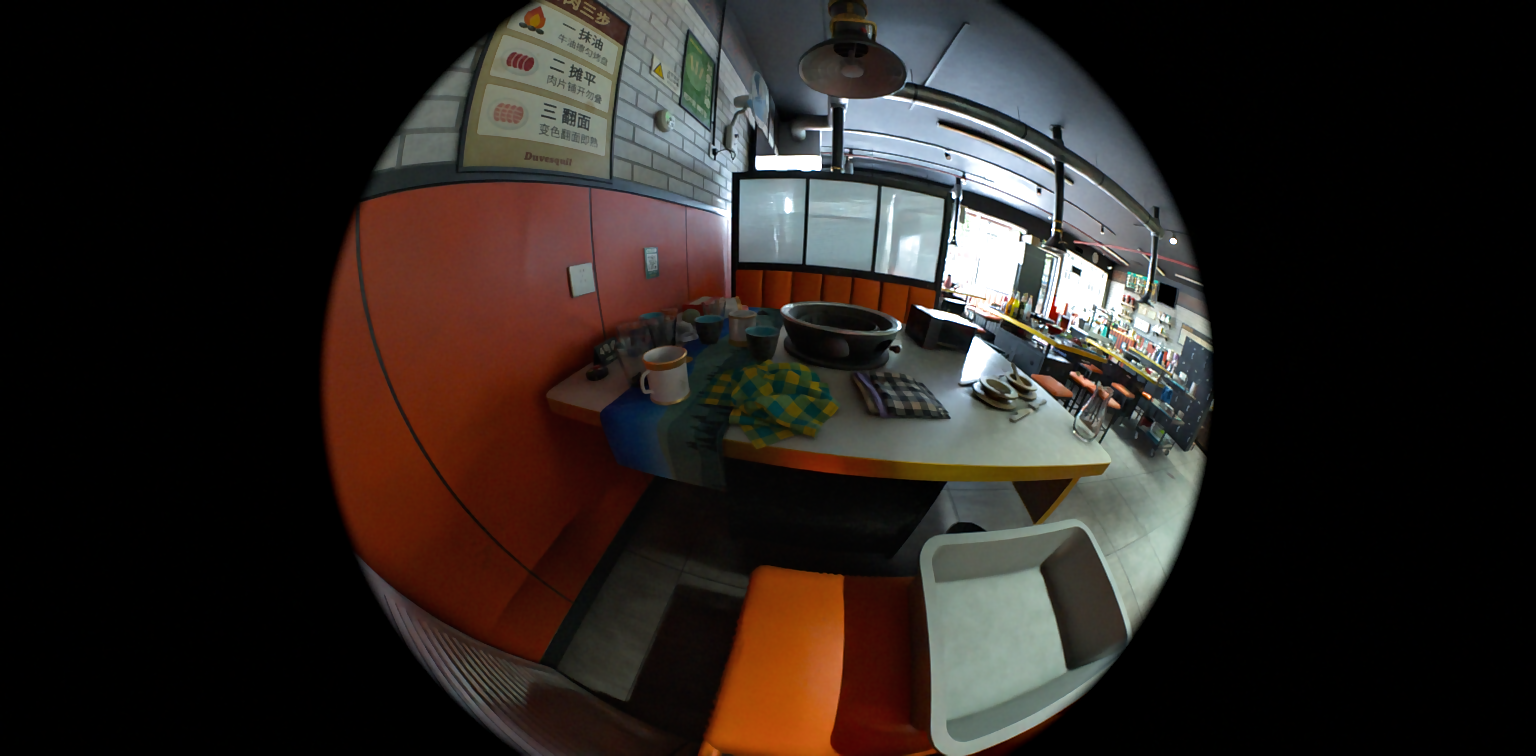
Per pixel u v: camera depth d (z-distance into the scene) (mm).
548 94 243
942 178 3582
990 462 340
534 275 439
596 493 723
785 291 1623
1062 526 297
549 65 185
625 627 572
